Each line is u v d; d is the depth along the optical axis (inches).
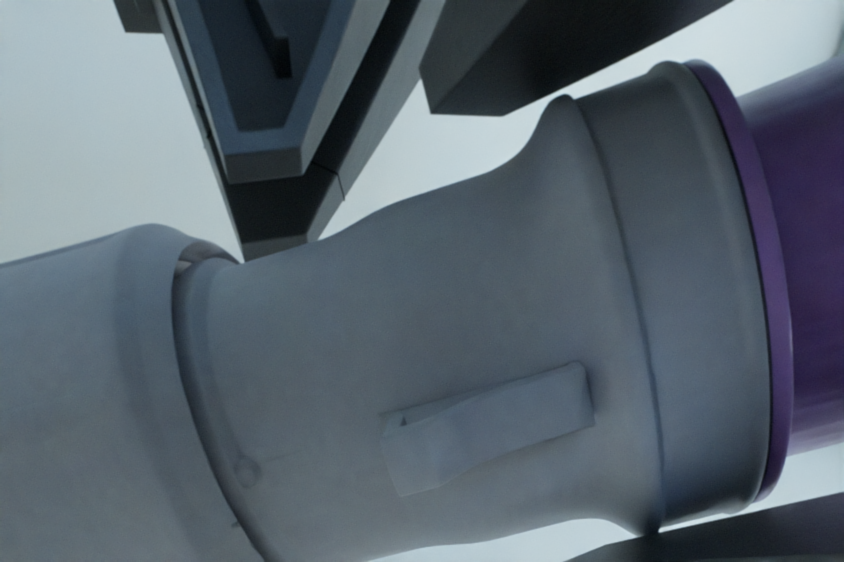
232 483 3.39
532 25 2.95
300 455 3.40
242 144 4.09
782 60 31.75
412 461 2.88
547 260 3.09
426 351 3.18
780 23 30.68
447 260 3.20
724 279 2.88
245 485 3.40
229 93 4.27
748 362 2.98
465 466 3.05
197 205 25.25
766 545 2.85
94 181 23.64
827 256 3.04
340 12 4.25
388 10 5.47
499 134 28.20
